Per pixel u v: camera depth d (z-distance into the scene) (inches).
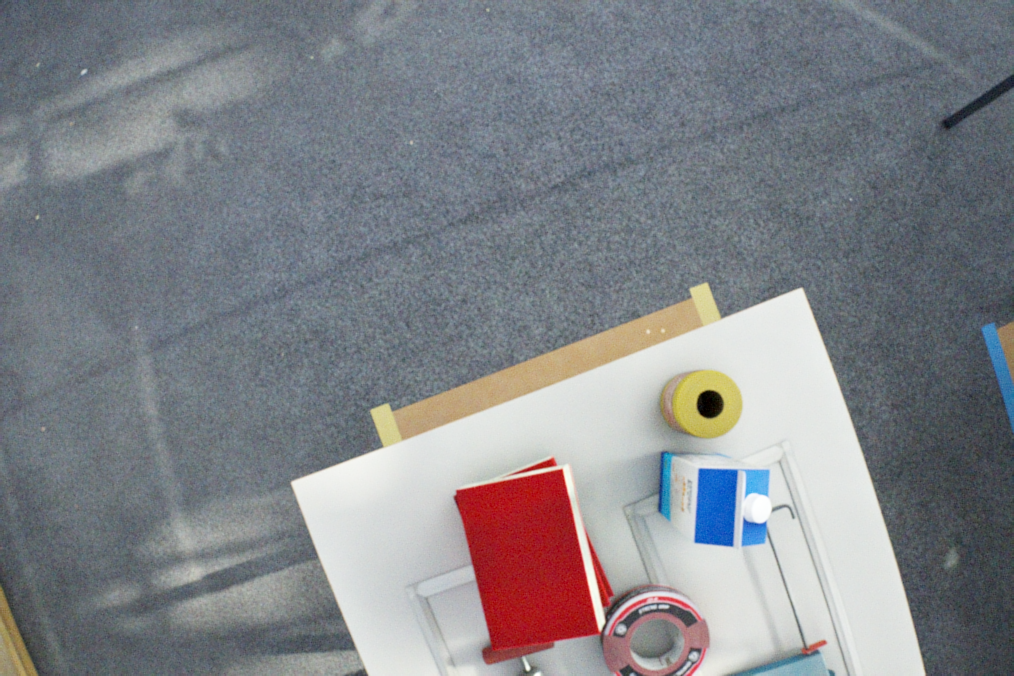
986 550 69.06
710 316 70.67
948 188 71.76
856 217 71.47
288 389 70.15
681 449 40.18
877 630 39.43
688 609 37.62
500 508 34.31
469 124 72.00
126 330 70.51
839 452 40.18
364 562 39.71
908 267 71.13
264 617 68.56
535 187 71.56
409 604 39.55
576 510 34.76
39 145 71.96
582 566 33.34
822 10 73.09
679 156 71.82
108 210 71.40
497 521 34.30
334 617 68.61
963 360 70.48
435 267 71.00
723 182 71.66
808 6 73.11
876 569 39.69
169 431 69.82
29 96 72.41
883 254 71.22
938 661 68.22
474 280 70.92
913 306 70.85
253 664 68.20
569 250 71.14
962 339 70.63
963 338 70.64
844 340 70.59
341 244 71.14
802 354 40.56
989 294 70.97
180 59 72.57
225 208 71.39
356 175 71.62
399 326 70.60
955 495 69.50
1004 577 68.83
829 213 71.48
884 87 72.50
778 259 71.14
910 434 69.94
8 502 69.15
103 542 68.96
